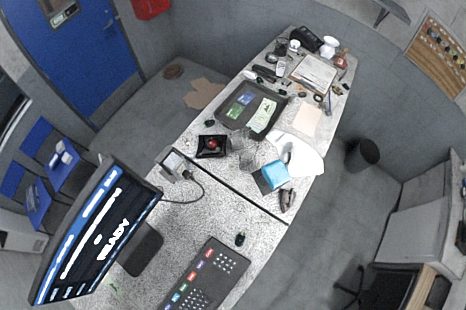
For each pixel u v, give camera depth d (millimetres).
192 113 2011
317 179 1699
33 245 1156
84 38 1171
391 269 1015
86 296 512
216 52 1990
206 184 729
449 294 415
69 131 1557
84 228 314
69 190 1656
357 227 1490
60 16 819
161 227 661
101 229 373
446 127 810
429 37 534
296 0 1015
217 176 741
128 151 1841
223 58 2013
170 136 1902
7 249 779
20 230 994
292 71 973
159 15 1727
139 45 1788
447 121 776
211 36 1813
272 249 626
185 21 1797
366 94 1266
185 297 539
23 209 1210
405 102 1026
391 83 1021
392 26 706
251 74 887
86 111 1653
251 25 1437
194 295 543
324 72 980
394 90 1040
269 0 1132
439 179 979
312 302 1236
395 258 1033
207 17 1604
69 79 1274
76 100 1469
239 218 675
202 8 1527
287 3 1076
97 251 389
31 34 675
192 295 540
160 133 1919
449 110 713
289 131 819
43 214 1099
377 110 1292
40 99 1076
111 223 401
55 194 1628
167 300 530
